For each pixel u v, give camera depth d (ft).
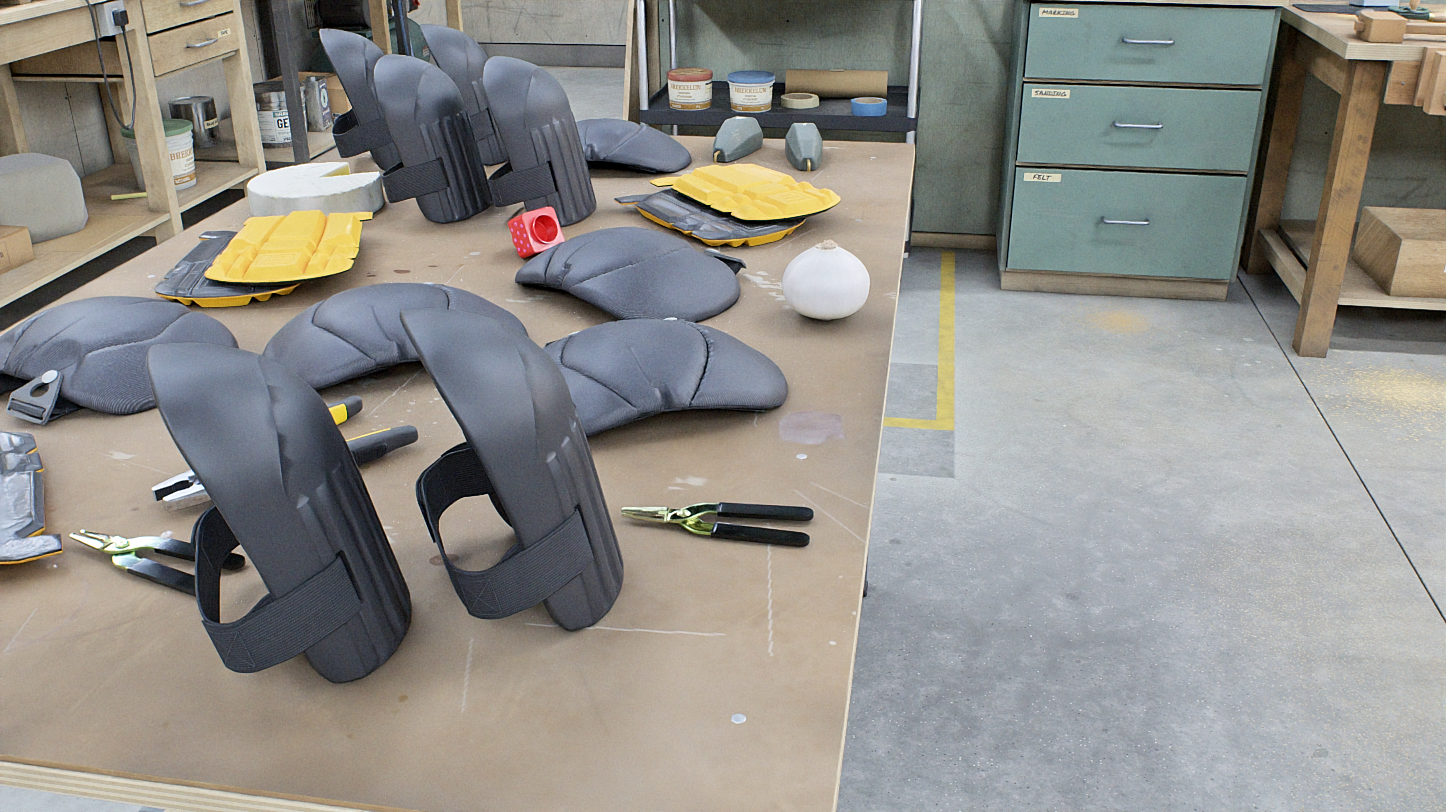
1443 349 10.608
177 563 2.810
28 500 2.936
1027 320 11.266
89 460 3.269
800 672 2.442
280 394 2.268
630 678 2.428
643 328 3.536
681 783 2.162
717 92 12.495
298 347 3.677
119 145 13.679
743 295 4.364
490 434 2.294
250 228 4.663
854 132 12.796
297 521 2.249
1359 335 10.904
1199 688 6.497
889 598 7.280
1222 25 10.500
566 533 2.460
